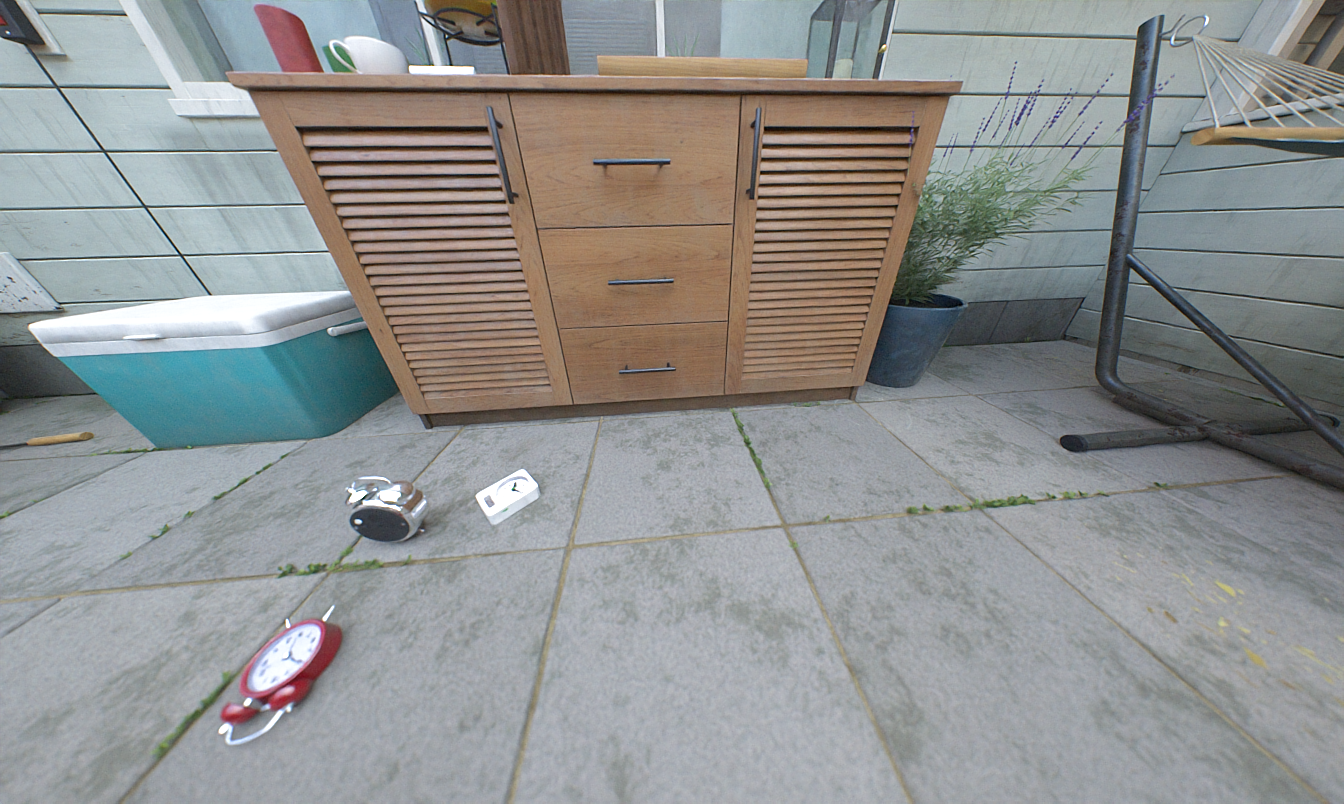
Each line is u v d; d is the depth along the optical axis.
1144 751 0.355
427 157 0.644
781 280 0.833
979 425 0.924
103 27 0.804
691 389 0.963
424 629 0.481
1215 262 1.108
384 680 0.427
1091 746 0.359
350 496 0.553
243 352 0.794
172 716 0.398
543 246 0.739
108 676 0.436
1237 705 0.386
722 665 0.433
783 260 0.809
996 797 0.329
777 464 0.793
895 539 0.600
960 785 0.337
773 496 0.704
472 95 0.604
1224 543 0.576
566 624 0.483
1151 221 1.245
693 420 0.979
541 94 0.613
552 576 0.550
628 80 0.606
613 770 0.351
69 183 0.938
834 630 0.472
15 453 0.898
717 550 0.587
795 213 0.761
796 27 1.031
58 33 0.802
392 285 0.759
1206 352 1.137
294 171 0.632
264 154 0.949
